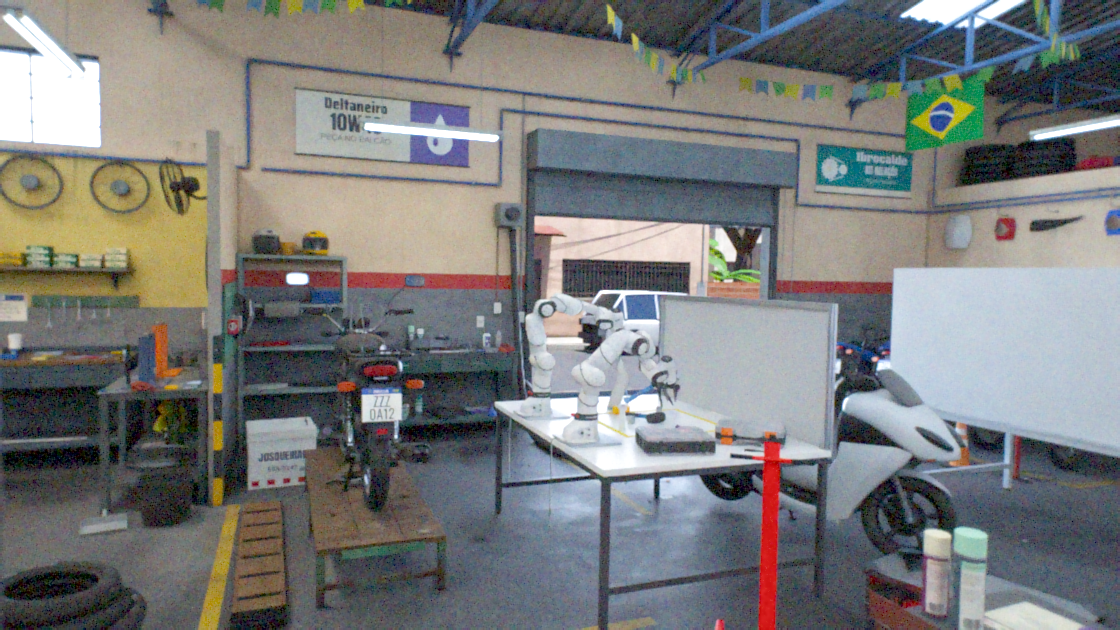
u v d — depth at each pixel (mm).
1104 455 7085
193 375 5637
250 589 3643
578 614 3509
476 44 7506
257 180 6823
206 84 6627
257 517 4698
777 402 4123
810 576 4021
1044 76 9774
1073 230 8105
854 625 3465
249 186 6801
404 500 4267
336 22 7001
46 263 6102
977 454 6993
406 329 7406
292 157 6923
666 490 5578
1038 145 9455
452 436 7290
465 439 7167
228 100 6699
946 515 4186
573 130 7950
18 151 6117
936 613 1721
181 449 5501
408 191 7336
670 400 4737
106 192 6393
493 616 3473
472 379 7690
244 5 6705
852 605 3677
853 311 9521
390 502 4225
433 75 7364
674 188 8433
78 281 6354
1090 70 9626
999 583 3155
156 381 5167
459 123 7480
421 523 3880
